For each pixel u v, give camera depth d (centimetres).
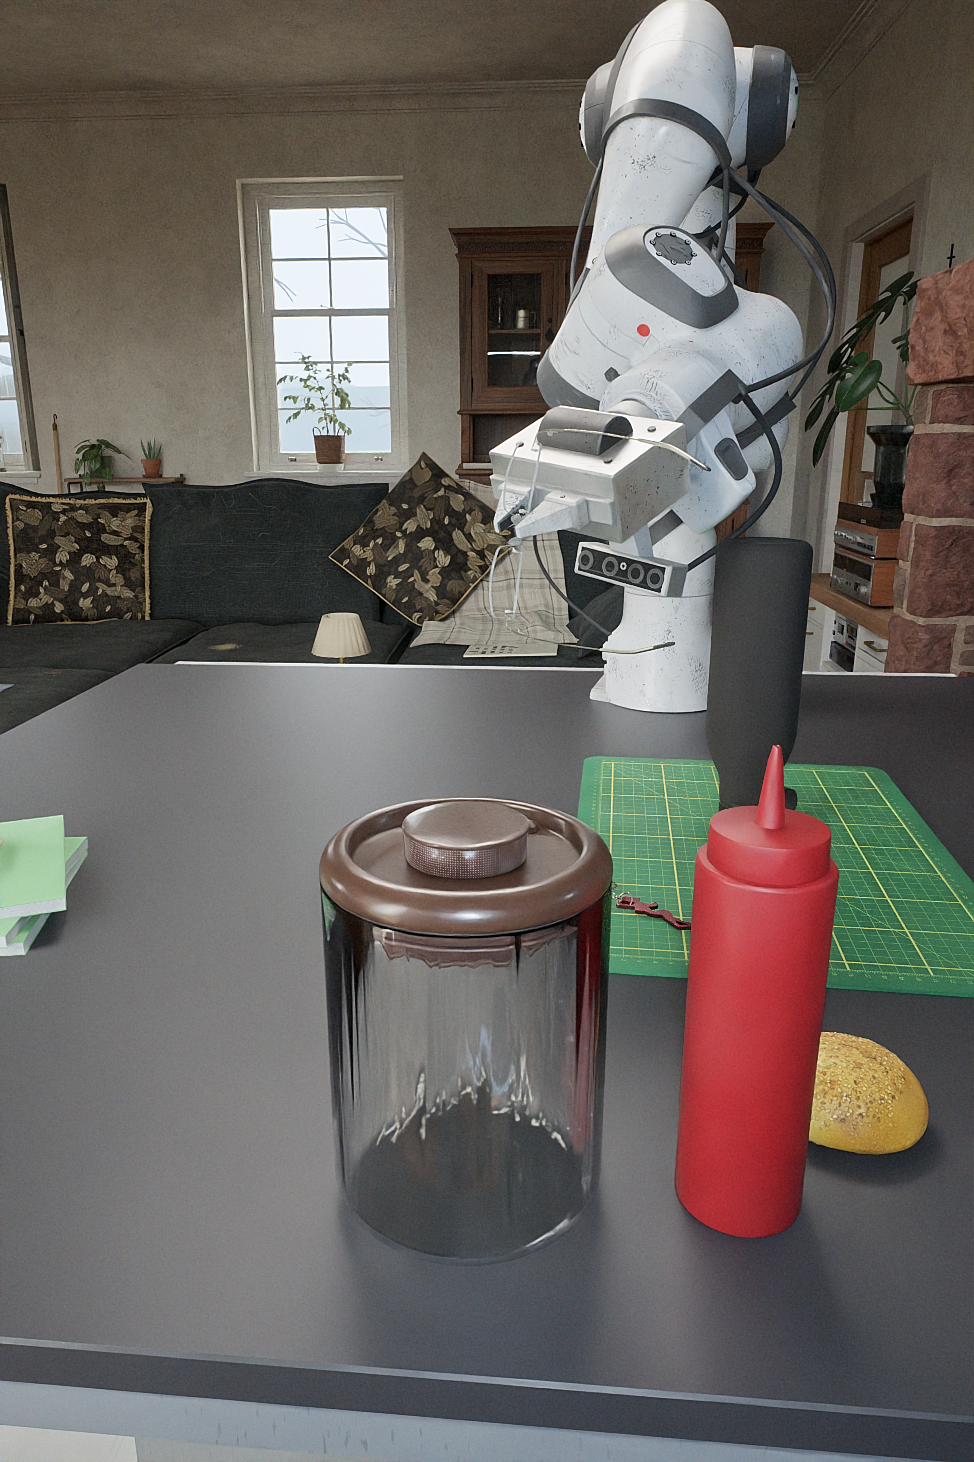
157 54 472.5
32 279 561.0
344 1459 84.4
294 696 133.1
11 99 527.3
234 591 389.5
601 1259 41.3
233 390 571.4
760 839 38.2
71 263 557.5
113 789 97.7
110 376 573.2
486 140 528.3
